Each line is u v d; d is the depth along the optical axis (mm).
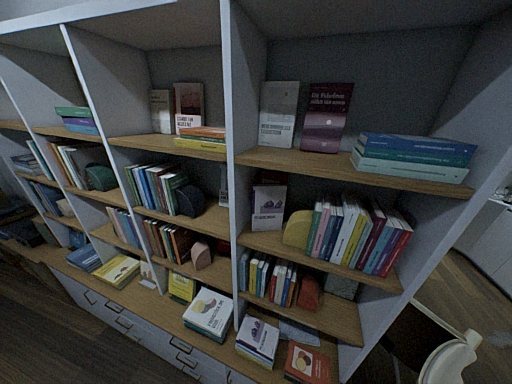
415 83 511
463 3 355
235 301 875
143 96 804
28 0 893
